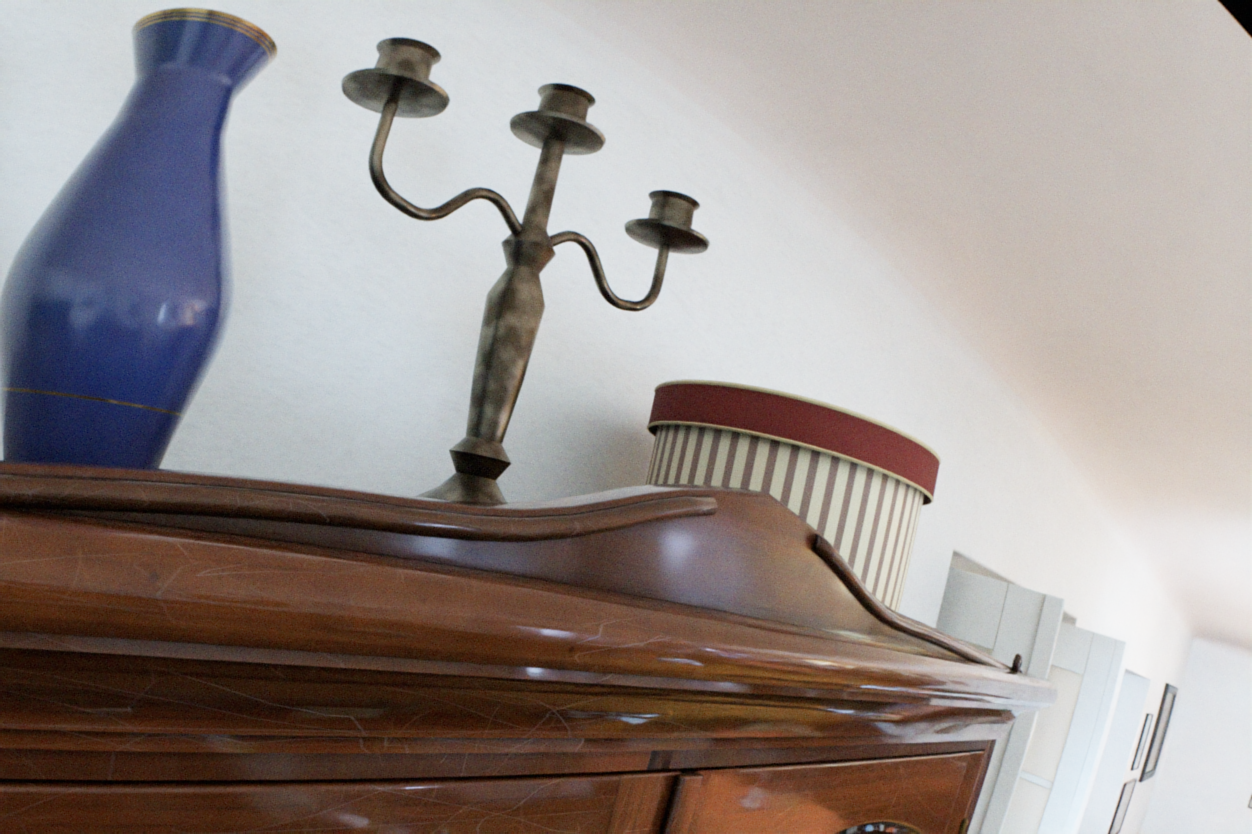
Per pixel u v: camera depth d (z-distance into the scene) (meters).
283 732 0.306
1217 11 0.283
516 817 0.403
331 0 0.500
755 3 0.564
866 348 1.042
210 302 0.342
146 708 0.270
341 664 0.286
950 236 0.923
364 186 0.578
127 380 0.328
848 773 0.609
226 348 0.557
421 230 0.620
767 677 0.426
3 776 0.250
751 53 0.651
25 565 0.201
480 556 0.334
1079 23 0.400
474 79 0.598
